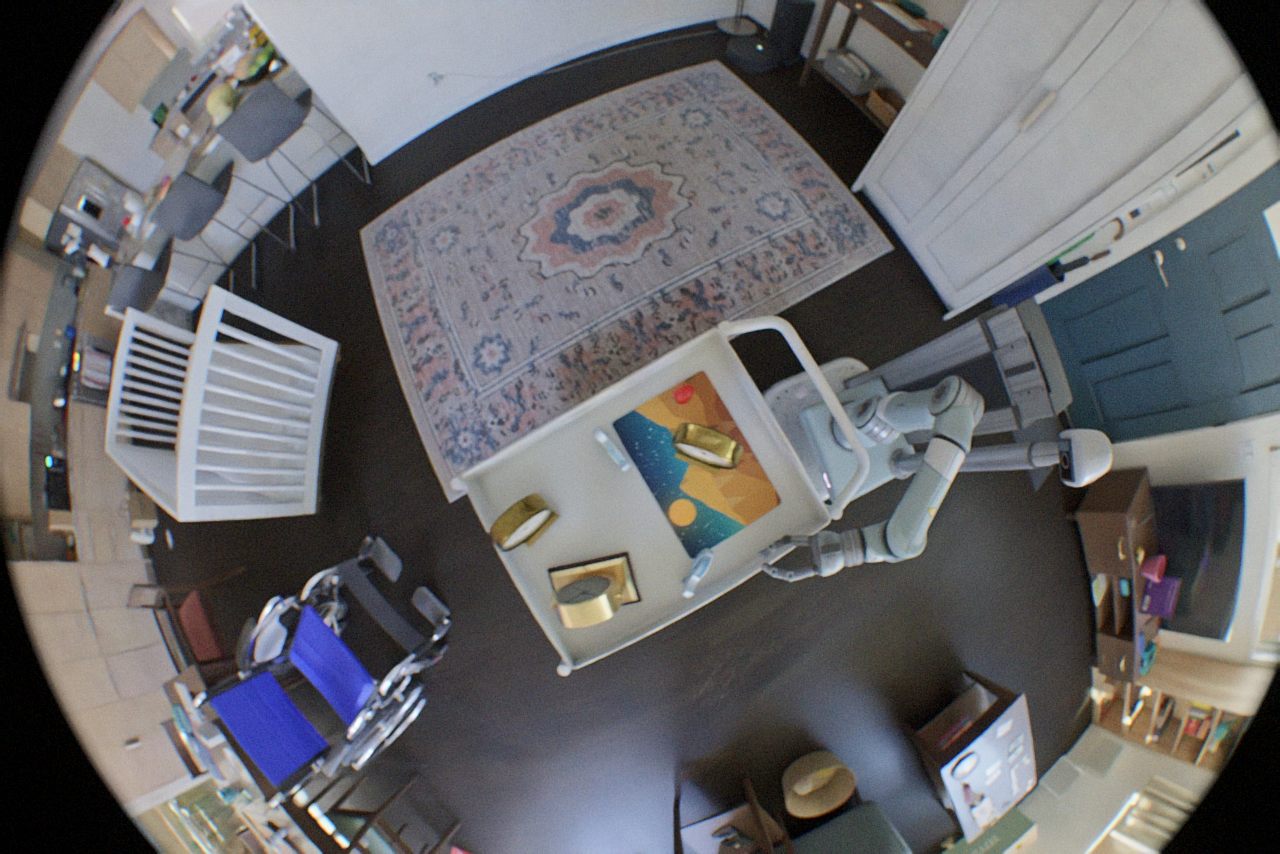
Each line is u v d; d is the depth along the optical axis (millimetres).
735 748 1297
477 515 1470
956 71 824
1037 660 1299
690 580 642
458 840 1128
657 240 1661
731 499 707
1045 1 340
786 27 1655
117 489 1111
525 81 1875
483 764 1259
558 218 1683
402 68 1361
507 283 1628
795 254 1656
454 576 1425
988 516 1460
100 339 1075
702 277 1632
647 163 1737
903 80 1479
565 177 1724
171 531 1367
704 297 1616
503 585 1424
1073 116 537
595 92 1843
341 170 1796
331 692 903
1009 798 772
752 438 728
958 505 1473
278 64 919
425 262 1653
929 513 529
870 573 1431
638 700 1344
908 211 1479
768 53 1814
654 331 1591
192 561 1346
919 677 1334
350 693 889
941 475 533
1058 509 1453
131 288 780
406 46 1254
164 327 1007
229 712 503
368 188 1755
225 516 785
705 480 713
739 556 692
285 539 1421
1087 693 1193
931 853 1035
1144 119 301
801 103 1843
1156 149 316
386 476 1490
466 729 1294
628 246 1656
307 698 1257
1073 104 508
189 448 649
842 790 1128
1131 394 1051
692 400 737
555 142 1767
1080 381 1379
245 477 1105
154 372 1579
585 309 1607
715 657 1379
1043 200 827
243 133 886
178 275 1339
